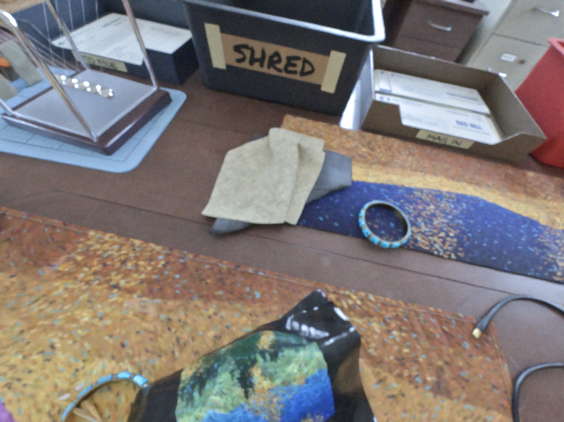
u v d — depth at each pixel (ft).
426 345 0.835
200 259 0.902
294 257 0.964
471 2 4.237
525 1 3.867
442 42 4.601
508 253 1.101
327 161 1.279
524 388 0.797
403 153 1.423
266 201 1.027
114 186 1.044
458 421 0.721
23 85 1.335
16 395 0.624
